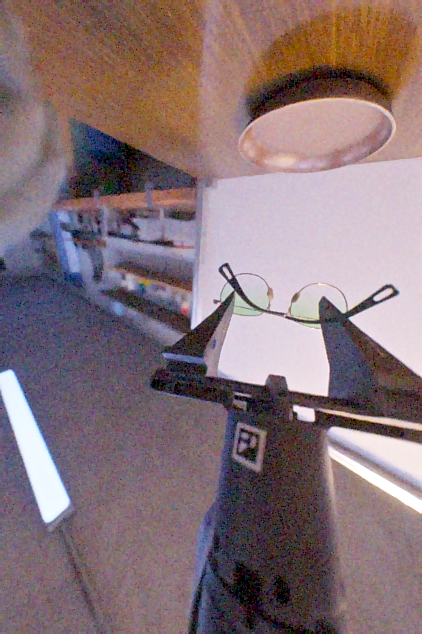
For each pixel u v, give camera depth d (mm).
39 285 3645
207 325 126
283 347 573
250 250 547
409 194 339
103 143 1184
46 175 50
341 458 536
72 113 293
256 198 497
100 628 567
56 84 235
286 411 87
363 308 113
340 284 440
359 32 149
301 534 67
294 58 174
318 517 71
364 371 98
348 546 782
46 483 817
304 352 538
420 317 375
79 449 1030
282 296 530
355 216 390
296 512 70
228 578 67
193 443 1115
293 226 464
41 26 168
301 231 457
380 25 143
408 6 131
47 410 1227
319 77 191
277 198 467
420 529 851
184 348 111
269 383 106
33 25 167
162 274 1654
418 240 348
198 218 591
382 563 747
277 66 184
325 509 73
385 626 620
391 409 86
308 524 69
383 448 485
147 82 219
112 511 815
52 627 569
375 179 359
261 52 172
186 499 875
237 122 276
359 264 409
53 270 3840
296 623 57
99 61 197
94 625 578
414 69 174
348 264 420
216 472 987
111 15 154
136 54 185
